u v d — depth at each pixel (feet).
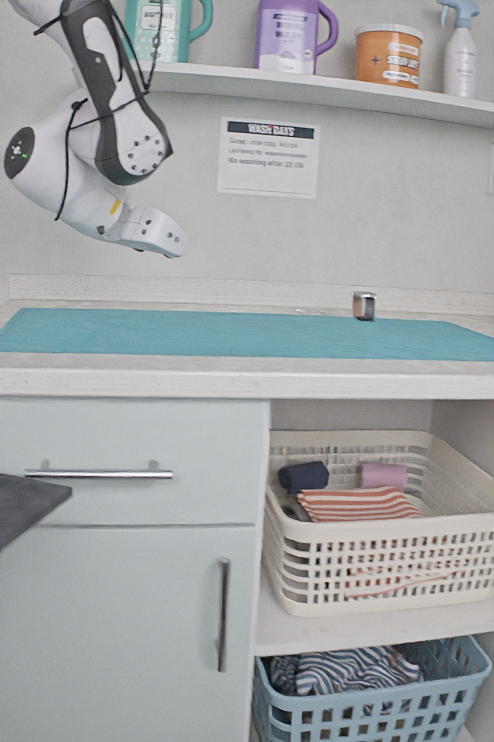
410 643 4.618
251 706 4.177
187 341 3.081
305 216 4.450
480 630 3.268
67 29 2.252
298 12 3.739
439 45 4.346
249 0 4.048
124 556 2.712
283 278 4.517
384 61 3.822
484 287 4.817
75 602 2.718
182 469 2.675
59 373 2.426
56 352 2.685
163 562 2.752
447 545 3.289
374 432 4.568
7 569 2.628
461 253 4.723
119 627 2.784
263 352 2.939
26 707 2.794
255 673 3.852
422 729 3.585
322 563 3.174
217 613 2.857
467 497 4.310
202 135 4.201
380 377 2.674
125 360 2.631
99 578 2.714
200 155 4.229
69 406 2.530
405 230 4.604
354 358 2.935
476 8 3.984
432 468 4.493
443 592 3.381
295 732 3.392
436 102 3.820
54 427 2.537
